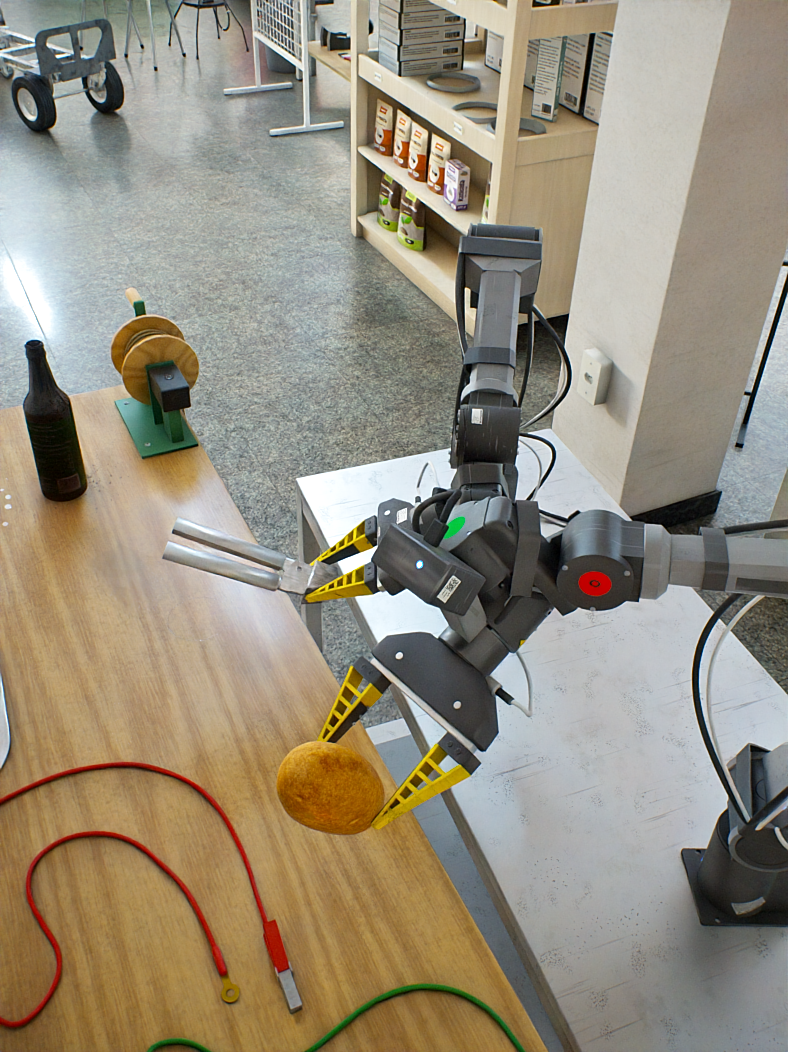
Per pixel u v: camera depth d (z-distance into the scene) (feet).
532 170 10.066
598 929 3.033
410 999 2.710
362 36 12.016
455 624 2.465
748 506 9.098
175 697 3.506
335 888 2.955
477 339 3.291
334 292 12.243
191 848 3.046
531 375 10.819
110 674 3.582
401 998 2.711
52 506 4.323
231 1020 2.656
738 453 9.758
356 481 4.765
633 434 7.953
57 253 12.860
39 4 23.054
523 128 10.518
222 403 10.206
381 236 12.872
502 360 3.222
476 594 2.294
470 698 2.430
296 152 16.070
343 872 2.996
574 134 10.026
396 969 2.772
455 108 10.898
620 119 7.151
